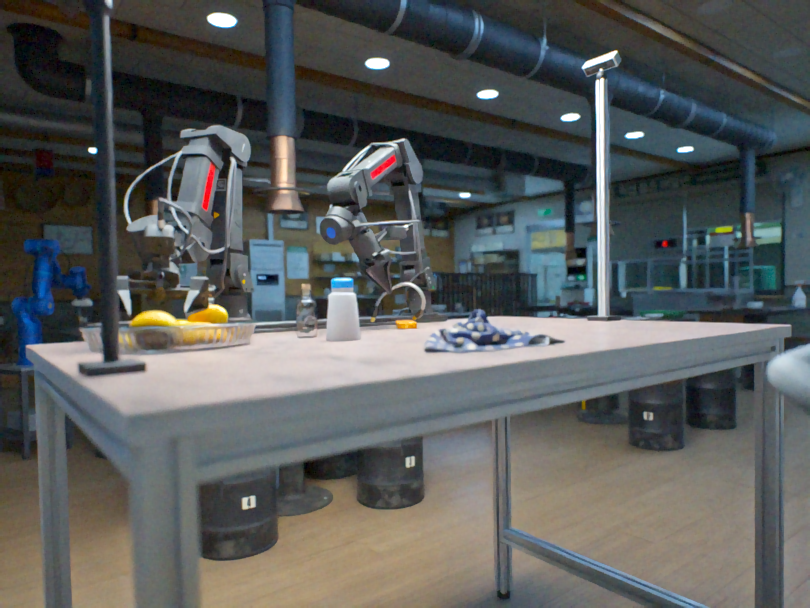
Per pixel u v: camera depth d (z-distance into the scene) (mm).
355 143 5286
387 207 11514
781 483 1184
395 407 577
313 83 4803
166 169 7715
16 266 7733
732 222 8104
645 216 9119
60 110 5371
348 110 5532
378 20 2893
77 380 599
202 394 493
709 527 2288
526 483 2850
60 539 1051
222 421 459
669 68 4632
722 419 3824
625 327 1210
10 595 1871
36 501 2735
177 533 452
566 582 1882
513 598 1790
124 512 2572
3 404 5292
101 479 3046
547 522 2368
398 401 568
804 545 2113
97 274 8334
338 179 1276
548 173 6954
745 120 5423
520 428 3978
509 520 1787
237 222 1224
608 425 4014
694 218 8516
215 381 566
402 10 2900
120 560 2104
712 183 8324
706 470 2993
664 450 3358
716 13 3711
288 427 505
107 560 2106
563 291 9979
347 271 10930
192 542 456
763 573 1197
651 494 2665
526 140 6780
